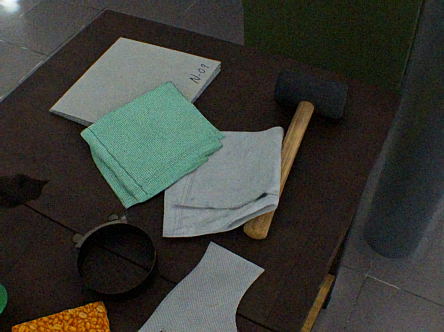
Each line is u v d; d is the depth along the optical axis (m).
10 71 2.199
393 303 1.398
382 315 1.376
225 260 0.619
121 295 0.579
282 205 0.674
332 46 1.695
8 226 0.670
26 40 2.355
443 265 1.466
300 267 0.612
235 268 0.611
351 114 0.781
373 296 1.417
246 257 0.625
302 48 1.768
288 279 0.602
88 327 0.556
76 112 0.801
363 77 1.724
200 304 0.582
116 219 0.640
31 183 0.719
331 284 1.234
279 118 0.782
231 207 0.664
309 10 1.633
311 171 0.710
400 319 1.364
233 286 0.595
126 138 0.743
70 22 2.432
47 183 0.718
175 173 0.700
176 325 0.565
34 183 0.719
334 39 1.669
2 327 0.572
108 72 0.864
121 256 0.635
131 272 0.618
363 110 0.786
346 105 0.795
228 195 0.679
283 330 0.560
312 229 0.647
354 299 1.415
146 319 0.576
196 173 0.706
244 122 0.780
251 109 0.798
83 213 0.680
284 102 0.772
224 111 0.798
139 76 0.852
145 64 0.873
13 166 0.743
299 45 1.765
